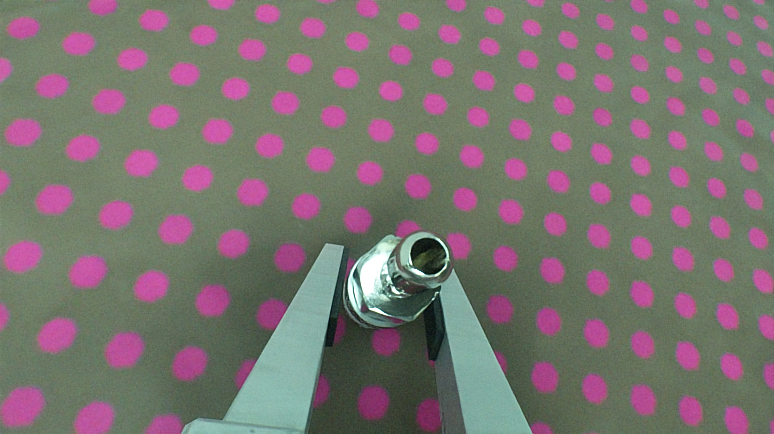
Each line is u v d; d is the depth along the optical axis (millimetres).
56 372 123
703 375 162
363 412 135
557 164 182
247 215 149
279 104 166
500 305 156
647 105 204
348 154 164
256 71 169
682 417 155
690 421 155
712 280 178
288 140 161
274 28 177
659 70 213
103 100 153
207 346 133
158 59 162
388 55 184
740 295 178
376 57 182
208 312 136
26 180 139
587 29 213
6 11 157
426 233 75
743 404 162
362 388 137
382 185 163
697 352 165
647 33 221
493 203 170
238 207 149
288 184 156
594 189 181
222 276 140
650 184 188
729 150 204
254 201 151
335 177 160
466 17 200
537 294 160
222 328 135
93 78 155
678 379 160
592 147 189
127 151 148
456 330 96
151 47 163
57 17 160
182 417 125
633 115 200
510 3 209
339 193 158
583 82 201
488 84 189
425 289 78
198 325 134
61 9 161
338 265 113
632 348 160
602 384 153
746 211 194
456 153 174
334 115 169
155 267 137
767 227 193
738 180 199
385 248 100
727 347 168
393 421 136
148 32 165
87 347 126
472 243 162
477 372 85
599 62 207
